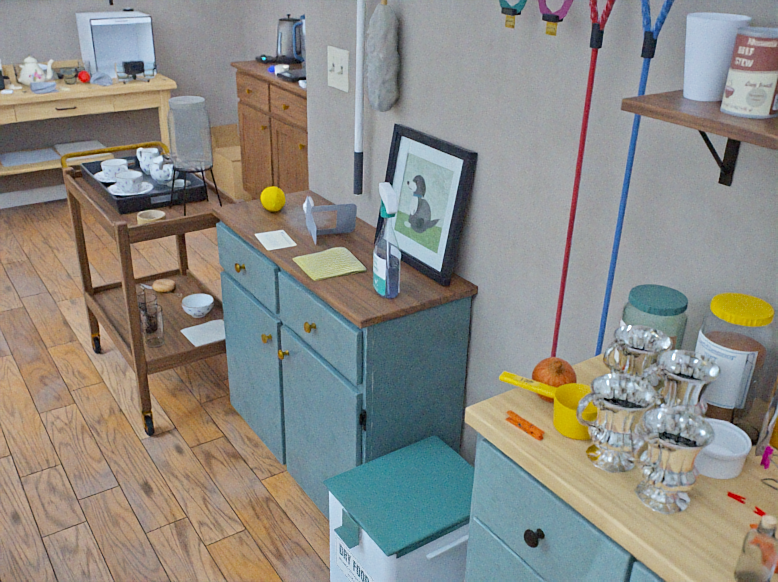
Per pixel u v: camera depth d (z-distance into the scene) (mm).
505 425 1222
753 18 1184
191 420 2725
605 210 1518
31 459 2515
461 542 1747
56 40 4425
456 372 2001
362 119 2129
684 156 1342
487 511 1293
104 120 4744
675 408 1065
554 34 1450
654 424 1062
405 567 1684
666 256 1422
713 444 1179
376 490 1801
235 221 2276
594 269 1579
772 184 1220
